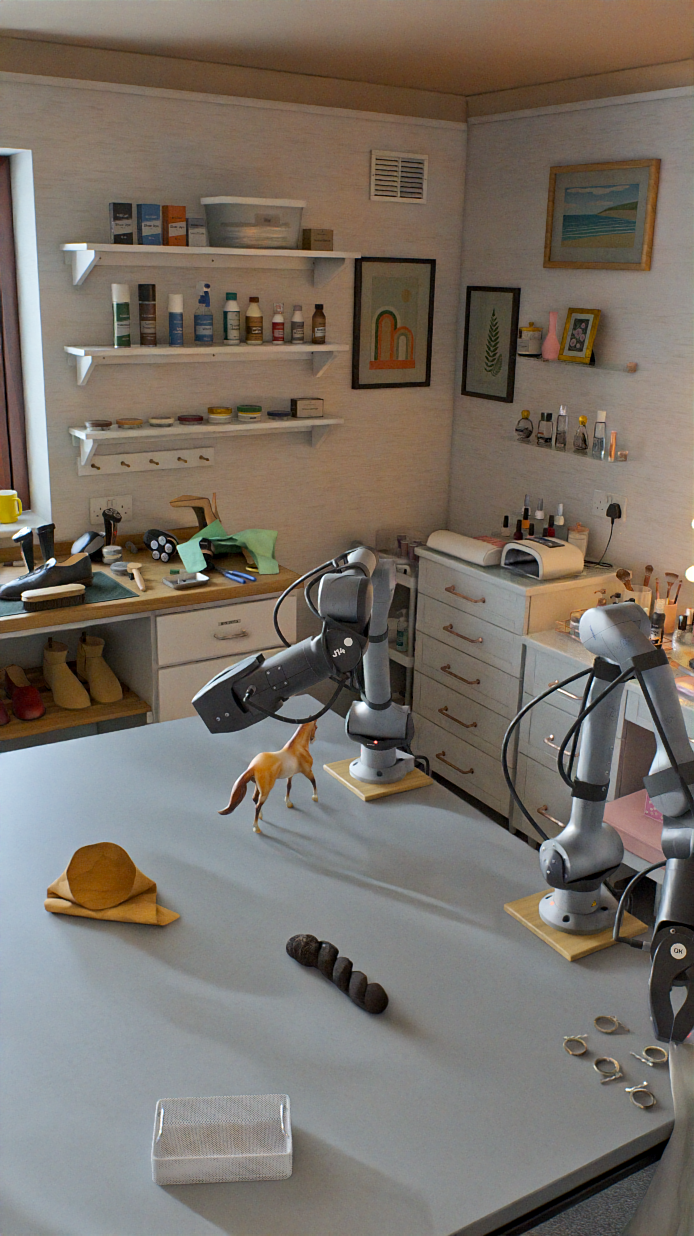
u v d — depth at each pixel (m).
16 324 3.468
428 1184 1.142
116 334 3.315
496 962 1.518
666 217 3.232
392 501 4.196
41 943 1.531
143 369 3.514
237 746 2.177
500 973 1.494
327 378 3.891
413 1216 1.102
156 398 3.566
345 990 1.431
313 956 1.484
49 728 3.106
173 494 3.694
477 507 4.192
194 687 3.291
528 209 3.717
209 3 2.526
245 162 3.504
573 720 3.215
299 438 3.898
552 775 3.331
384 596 1.769
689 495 3.318
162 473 3.651
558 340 3.691
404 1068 1.310
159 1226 1.081
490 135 3.820
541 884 1.715
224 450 3.751
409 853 1.797
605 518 3.630
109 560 3.420
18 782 2.001
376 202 3.800
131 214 3.192
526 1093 1.274
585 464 3.671
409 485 4.219
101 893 1.649
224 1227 1.083
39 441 3.474
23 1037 1.343
